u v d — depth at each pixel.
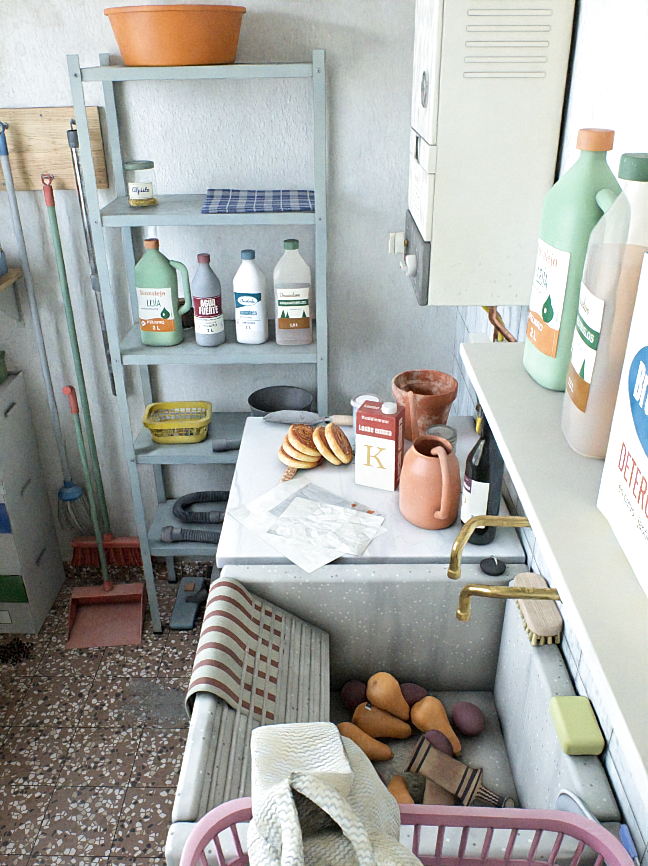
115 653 2.449
